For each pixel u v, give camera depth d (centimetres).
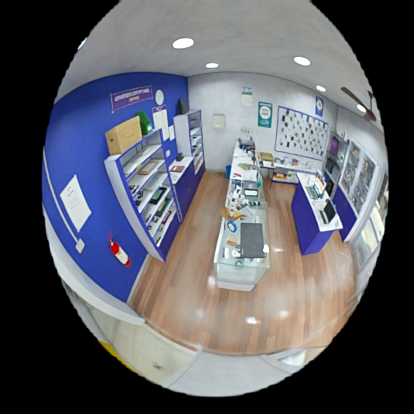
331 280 89.8
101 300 35.2
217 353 65.2
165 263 177.3
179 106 238.9
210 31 63.8
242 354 59.4
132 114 128.4
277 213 248.8
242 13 34.6
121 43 31.3
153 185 163.2
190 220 253.4
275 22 33.4
